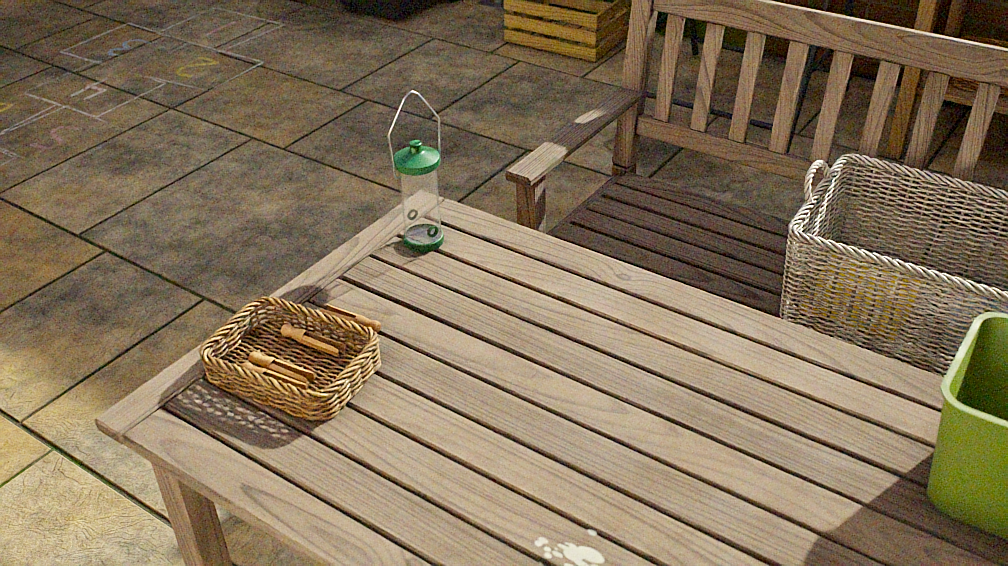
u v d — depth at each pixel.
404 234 1.798
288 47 4.344
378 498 1.325
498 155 3.536
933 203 2.075
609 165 3.459
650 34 2.413
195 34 4.490
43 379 2.642
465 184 3.384
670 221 2.366
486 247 1.788
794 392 1.474
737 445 1.386
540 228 2.271
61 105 3.949
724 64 4.088
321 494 1.334
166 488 1.544
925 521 1.272
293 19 4.599
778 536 1.258
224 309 2.872
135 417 1.461
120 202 3.348
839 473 1.340
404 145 3.614
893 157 3.442
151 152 3.620
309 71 4.141
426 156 1.691
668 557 1.237
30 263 3.075
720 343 1.560
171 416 1.462
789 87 2.258
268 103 3.913
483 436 1.411
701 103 2.396
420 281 1.708
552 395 1.476
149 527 2.233
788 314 2.008
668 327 1.594
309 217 3.243
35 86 4.096
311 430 1.431
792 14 2.187
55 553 2.182
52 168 3.545
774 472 1.342
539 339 1.578
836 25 2.142
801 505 1.297
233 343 1.564
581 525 1.288
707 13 2.297
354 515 1.305
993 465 1.187
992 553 1.230
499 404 1.463
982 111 2.046
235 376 1.470
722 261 2.231
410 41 4.361
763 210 3.204
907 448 1.372
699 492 1.319
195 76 4.132
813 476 1.337
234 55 4.291
